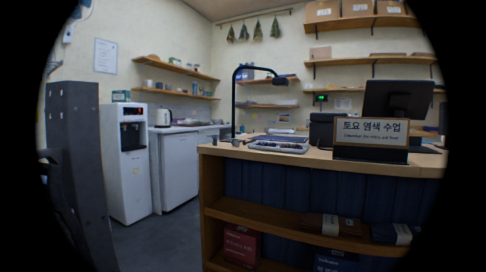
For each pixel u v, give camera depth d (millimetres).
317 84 2419
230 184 824
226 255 740
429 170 380
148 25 1977
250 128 2894
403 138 424
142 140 1709
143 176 1656
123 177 1472
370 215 583
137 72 1914
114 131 1447
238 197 810
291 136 1011
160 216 1727
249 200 787
